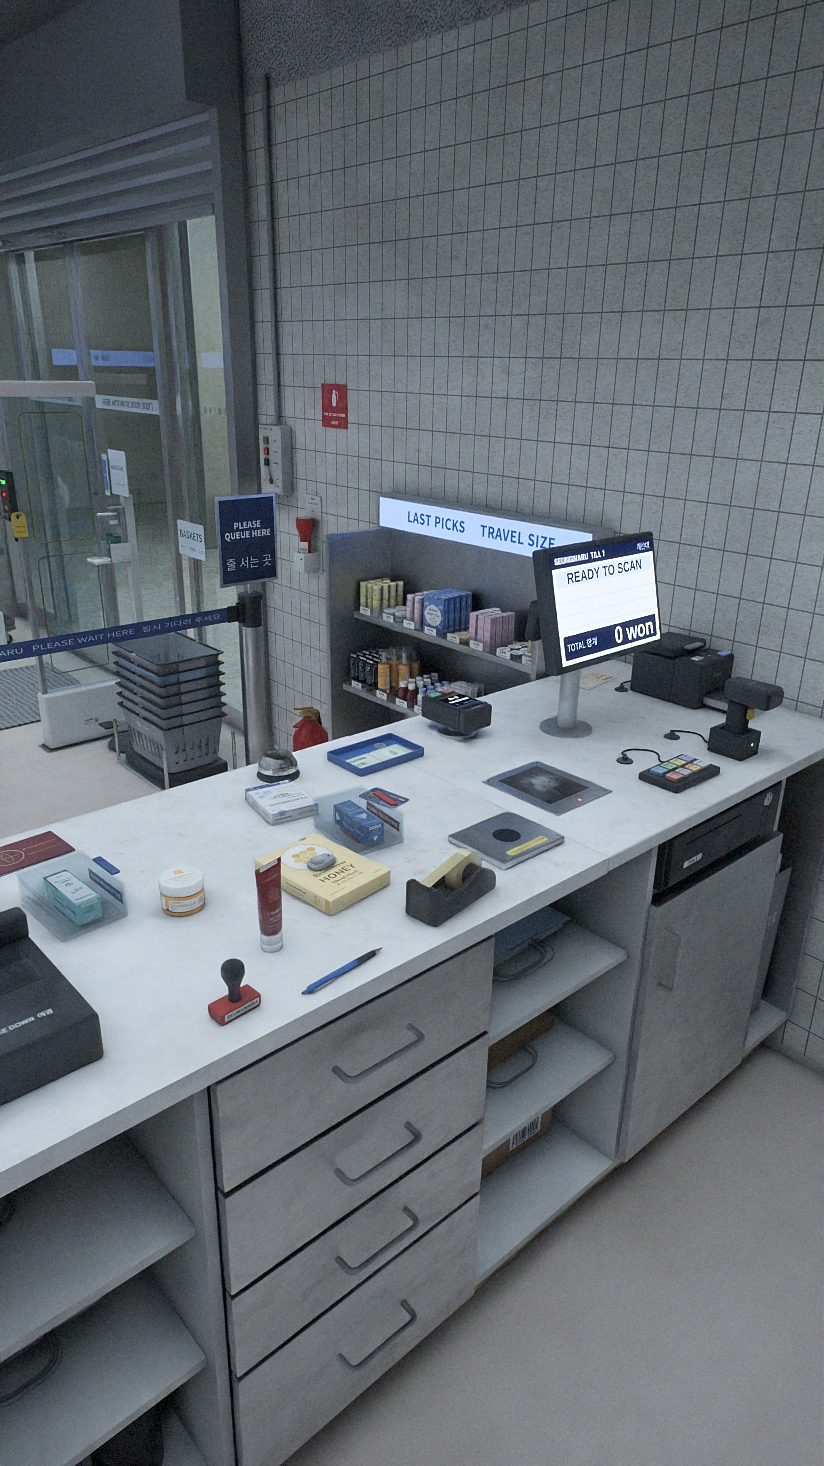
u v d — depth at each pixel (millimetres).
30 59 3717
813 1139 2186
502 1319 1761
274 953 1262
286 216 3134
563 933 1815
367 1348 1467
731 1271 1865
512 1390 1643
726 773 1852
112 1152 1299
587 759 1904
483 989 1394
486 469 2736
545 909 1838
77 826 1592
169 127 3354
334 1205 1301
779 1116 2250
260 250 3280
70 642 2685
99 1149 1303
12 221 4480
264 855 1457
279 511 3574
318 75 2868
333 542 2941
